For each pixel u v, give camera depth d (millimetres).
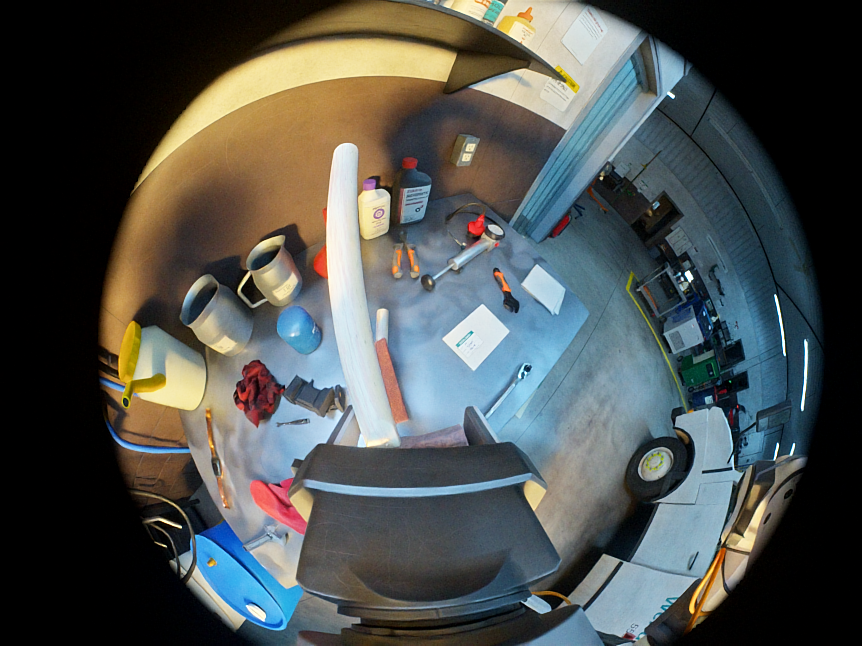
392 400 335
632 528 1328
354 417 122
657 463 1215
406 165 376
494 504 60
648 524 795
